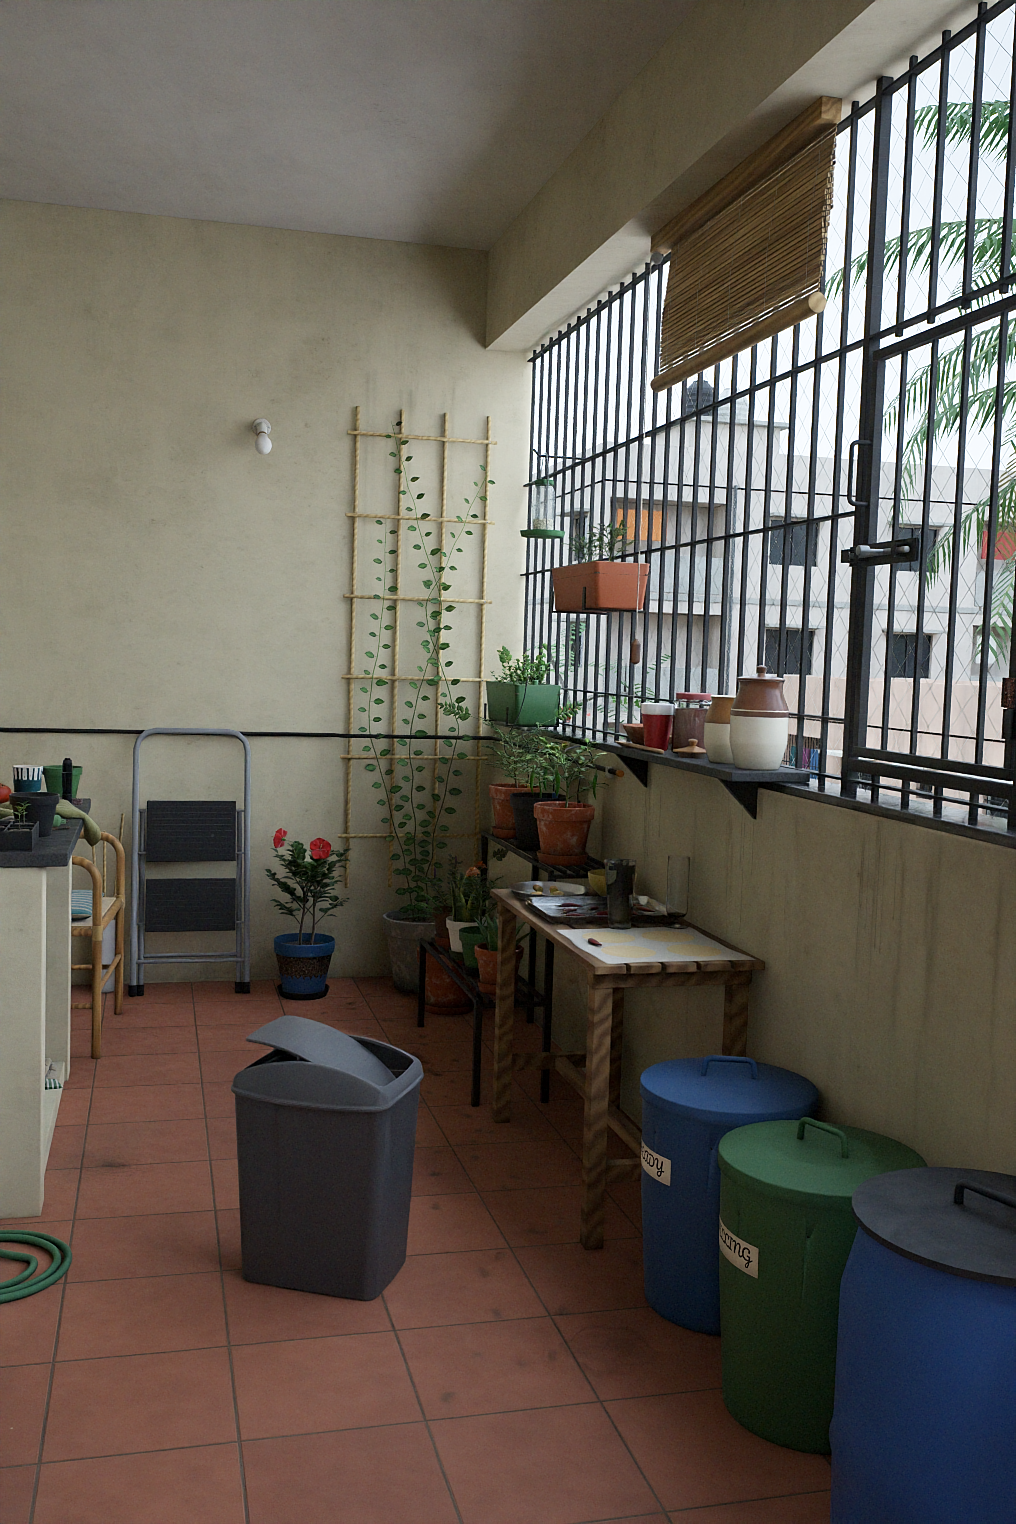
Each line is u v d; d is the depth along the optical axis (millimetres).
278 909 5089
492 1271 2747
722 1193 2255
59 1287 2620
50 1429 2148
